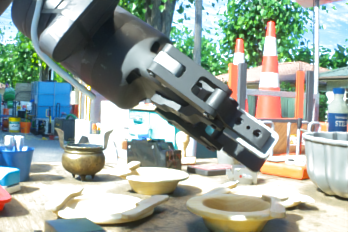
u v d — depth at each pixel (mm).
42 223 481
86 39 340
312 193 716
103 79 355
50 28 316
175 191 710
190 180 819
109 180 783
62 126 9363
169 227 498
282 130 3106
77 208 544
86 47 354
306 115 2984
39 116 10542
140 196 660
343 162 624
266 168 913
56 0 370
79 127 4382
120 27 354
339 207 610
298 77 3068
